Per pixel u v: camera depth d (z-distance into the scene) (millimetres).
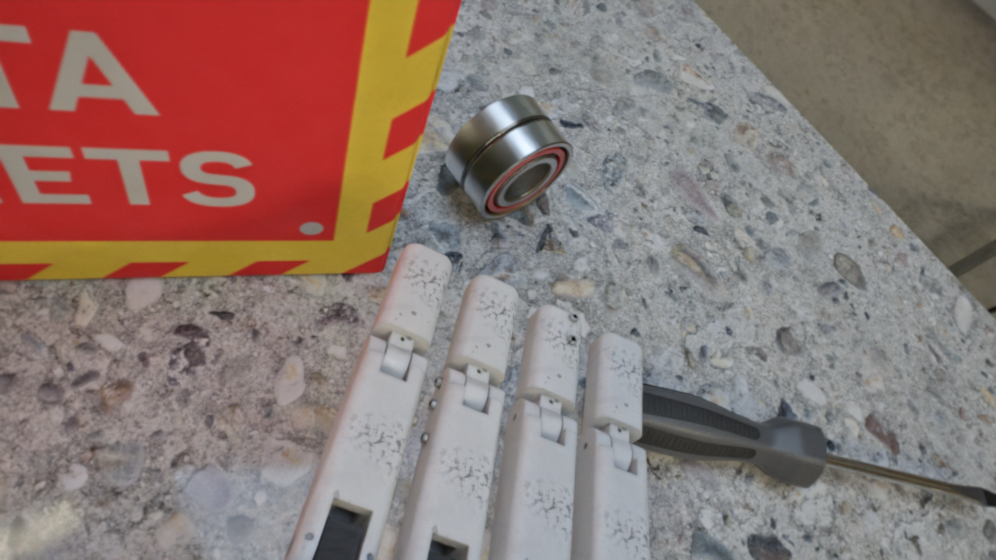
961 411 348
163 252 244
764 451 277
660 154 380
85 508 216
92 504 217
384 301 160
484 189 289
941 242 516
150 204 219
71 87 172
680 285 336
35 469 217
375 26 173
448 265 173
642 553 145
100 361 239
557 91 382
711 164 389
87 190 207
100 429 228
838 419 322
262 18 164
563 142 291
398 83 192
